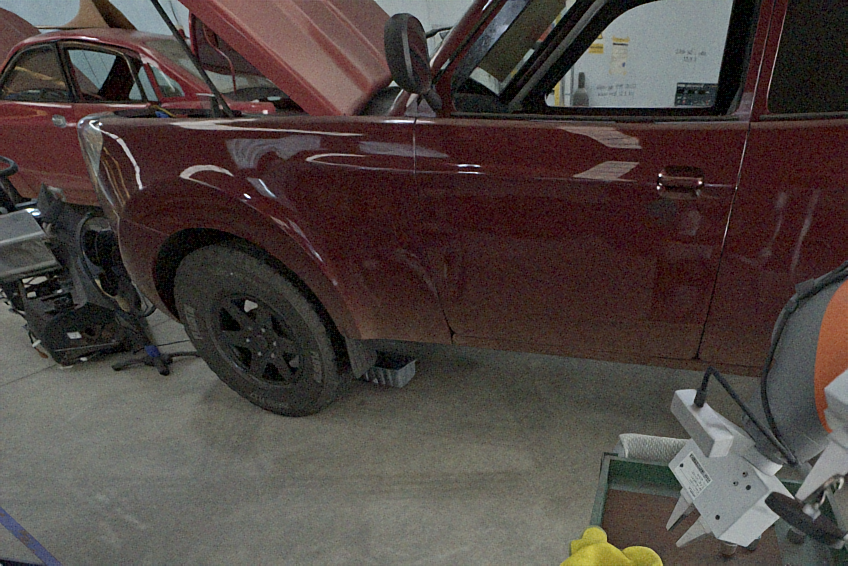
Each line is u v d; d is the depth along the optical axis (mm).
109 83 5621
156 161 1878
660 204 1641
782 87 1609
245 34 1650
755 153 1535
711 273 1746
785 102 1634
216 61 4441
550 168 1646
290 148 1779
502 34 1582
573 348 2073
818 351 470
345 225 1902
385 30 1371
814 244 1642
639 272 1788
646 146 1573
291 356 2426
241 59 4672
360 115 1856
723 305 1812
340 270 2016
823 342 466
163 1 6656
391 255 1943
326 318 2218
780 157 1530
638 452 952
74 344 2848
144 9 6748
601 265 1798
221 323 2298
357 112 1813
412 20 1405
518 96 2714
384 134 1698
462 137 1657
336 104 1742
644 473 902
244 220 1929
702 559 762
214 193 1883
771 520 575
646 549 722
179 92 7057
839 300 458
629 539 790
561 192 1674
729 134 1527
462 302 2006
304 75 1708
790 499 380
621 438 932
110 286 2543
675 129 1548
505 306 1978
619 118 1578
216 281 2120
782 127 1505
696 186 1577
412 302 2065
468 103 2138
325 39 1815
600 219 1703
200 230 2213
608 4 2427
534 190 1687
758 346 1911
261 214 1899
